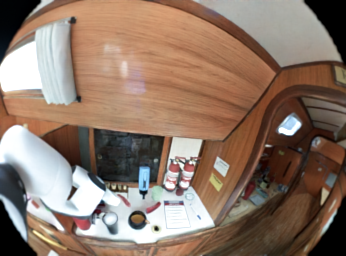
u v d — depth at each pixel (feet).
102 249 1.057
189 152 2.714
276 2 0.218
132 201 2.068
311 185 5.209
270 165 4.149
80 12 0.410
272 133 2.274
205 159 2.587
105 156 2.398
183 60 0.934
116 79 0.973
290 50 0.609
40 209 0.871
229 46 0.840
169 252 1.573
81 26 0.514
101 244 0.966
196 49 0.862
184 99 1.274
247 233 3.387
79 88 0.939
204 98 1.295
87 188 0.939
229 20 0.635
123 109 1.258
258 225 3.730
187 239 1.426
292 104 1.541
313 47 0.319
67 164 0.563
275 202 3.158
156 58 0.891
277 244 2.125
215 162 2.217
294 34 0.390
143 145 2.695
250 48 0.827
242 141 1.638
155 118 1.439
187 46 0.837
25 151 0.225
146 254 1.350
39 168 0.295
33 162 0.264
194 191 2.771
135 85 1.060
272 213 4.128
